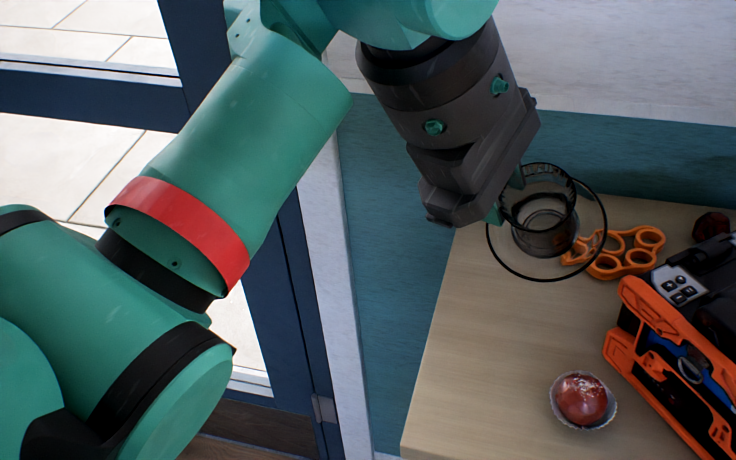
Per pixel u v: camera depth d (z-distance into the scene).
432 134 0.432
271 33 0.342
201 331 0.305
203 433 1.596
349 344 1.153
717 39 0.656
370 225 0.962
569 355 0.636
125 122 0.958
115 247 0.325
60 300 0.285
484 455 0.569
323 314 1.119
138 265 0.320
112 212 0.336
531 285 0.701
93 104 0.951
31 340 0.271
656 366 0.566
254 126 0.331
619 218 0.766
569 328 0.659
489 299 0.691
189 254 0.322
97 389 0.271
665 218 0.761
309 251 1.022
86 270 0.301
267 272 1.107
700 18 0.647
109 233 0.332
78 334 0.279
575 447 0.570
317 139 0.352
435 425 0.592
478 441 0.579
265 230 0.351
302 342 1.221
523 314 0.674
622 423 0.583
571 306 0.678
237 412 1.472
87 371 0.273
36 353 0.267
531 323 0.666
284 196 0.355
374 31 0.383
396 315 1.088
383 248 0.988
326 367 1.254
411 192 0.897
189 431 0.321
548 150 0.794
